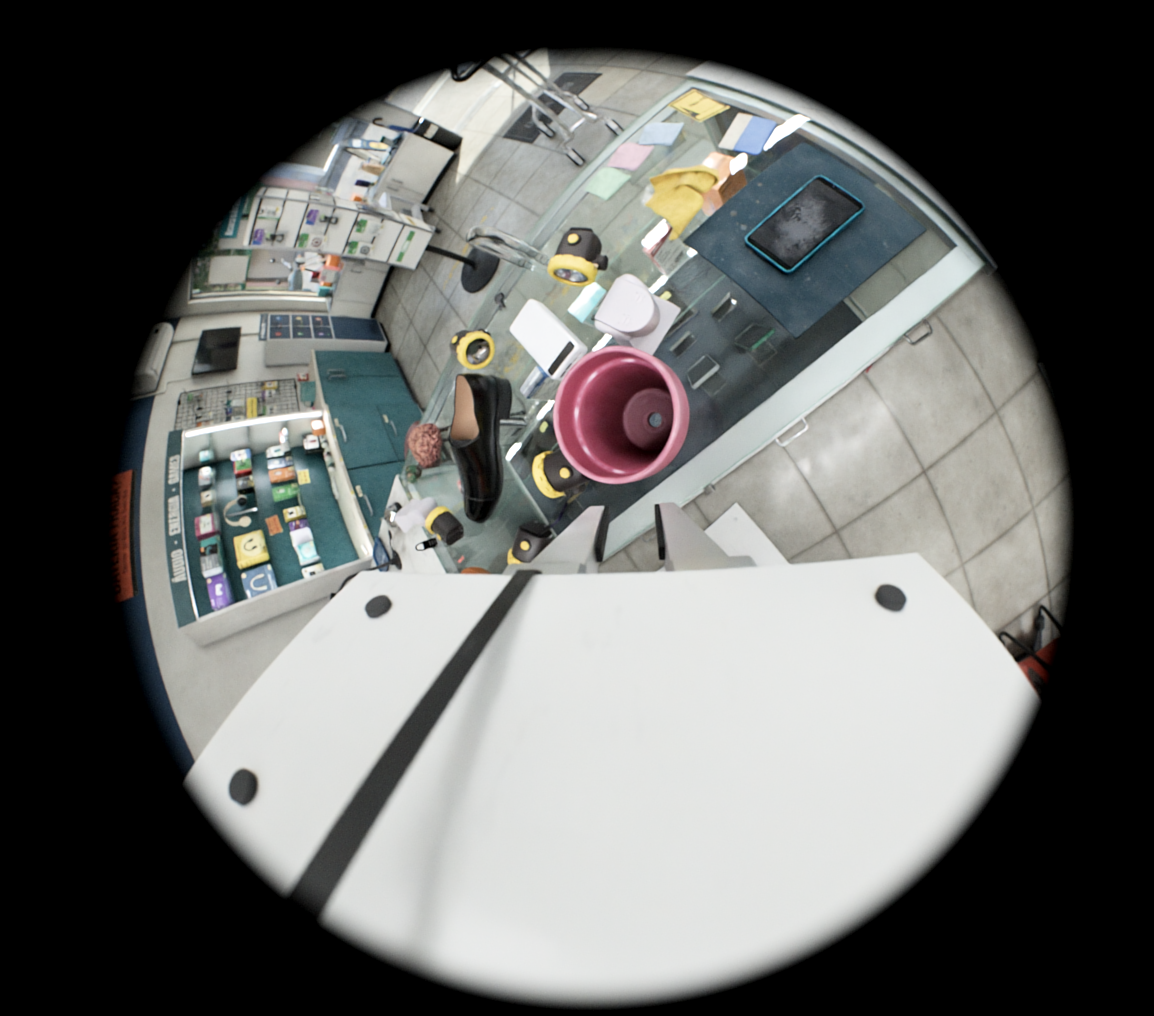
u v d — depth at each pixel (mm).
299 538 1234
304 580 1114
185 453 852
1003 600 577
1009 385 424
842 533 1008
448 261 1764
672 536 91
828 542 1049
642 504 446
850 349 245
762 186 210
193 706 560
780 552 1173
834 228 186
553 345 414
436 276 1872
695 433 788
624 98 724
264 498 1311
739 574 52
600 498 1004
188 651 658
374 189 1320
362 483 1553
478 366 506
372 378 2031
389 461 1755
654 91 634
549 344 417
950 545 735
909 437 769
